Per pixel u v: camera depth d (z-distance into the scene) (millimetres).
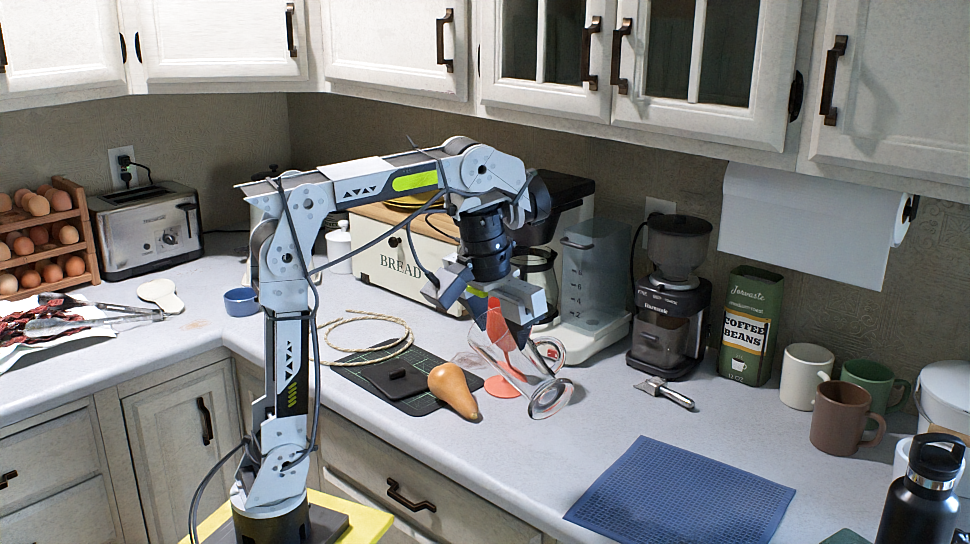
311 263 1888
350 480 1510
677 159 1529
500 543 1219
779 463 1212
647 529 1066
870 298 1342
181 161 2169
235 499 947
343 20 1610
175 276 1941
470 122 1880
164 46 1673
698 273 1565
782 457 1227
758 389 1428
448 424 1319
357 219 1845
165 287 1844
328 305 1779
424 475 1312
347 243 1930
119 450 1574
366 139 2164
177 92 1723
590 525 1075
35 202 1740
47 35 1543
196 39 1671
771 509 1102
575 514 1096
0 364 1465
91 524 1550
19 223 1714
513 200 951
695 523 1077
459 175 912
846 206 1173
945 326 1267
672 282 1441
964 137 902
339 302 1795
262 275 844
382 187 868
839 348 1404
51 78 1563
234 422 1788
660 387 1400
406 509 1377
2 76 1494
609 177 1650
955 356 1268
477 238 960
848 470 1192
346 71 1635
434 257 1693
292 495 947
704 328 1483
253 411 950
